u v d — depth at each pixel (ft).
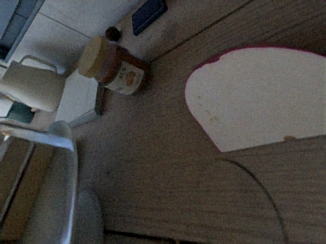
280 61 0.421
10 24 2.012
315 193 0.373
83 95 1.341
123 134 0.905
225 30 0.727
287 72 0.417
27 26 1.799
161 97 0.824
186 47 0.849
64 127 0.865
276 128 0.448
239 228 0.435
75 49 2.003
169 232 0.546
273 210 0.407
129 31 1.395
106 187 0.827
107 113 1.103
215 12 0.812
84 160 1.059
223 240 0.447
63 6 1.596
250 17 0.669
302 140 0.422
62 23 1.740
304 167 0.401
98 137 1.059
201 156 0.576
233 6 0.751
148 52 1.069
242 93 0.478
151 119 0.809
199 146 0.595
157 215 0.596
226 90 0.500
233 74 0.483
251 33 0.638
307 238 0.356
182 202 0.557
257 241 0.404
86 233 0.729
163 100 0.807
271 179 0.432
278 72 0.427
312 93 0.399
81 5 1.578
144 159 0.738
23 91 1.747
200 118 0.557
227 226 0.453
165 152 0.680
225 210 0.470
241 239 0.424
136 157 0.775
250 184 0.456
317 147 0.400
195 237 0.493
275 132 0.451
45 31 1.830
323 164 0.383
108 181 0.835
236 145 0.509
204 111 0.546
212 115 0.534
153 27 1.155
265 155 0.460
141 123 0.845
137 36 1.261
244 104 0.480
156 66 0.953
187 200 0.549
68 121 1.332
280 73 0.425
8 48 2.320
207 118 0.544
